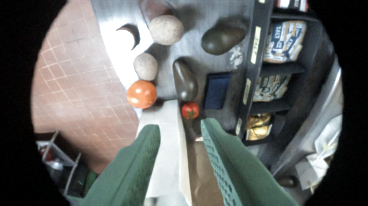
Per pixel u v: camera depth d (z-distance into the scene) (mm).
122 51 326
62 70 1216
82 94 1417
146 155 66
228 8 285
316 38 277
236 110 492
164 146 311
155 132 91
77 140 1919
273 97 432
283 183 574
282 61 351
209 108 447
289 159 475
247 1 277
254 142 534
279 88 400
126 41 300
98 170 2577
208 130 81
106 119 1688
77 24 983
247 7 285
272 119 526
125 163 53
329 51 362
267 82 374
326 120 339
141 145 70
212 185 447
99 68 1254
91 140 1936
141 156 60
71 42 1065
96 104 1523
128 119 1716
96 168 2516
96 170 2574
